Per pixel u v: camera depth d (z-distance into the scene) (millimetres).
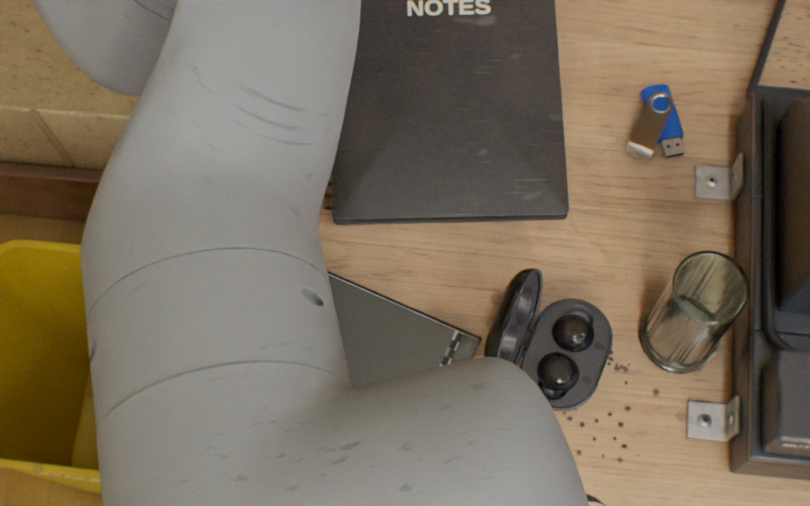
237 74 390
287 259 382
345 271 742
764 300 659
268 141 398
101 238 388
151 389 349
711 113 768
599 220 746
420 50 780
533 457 328
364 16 791
